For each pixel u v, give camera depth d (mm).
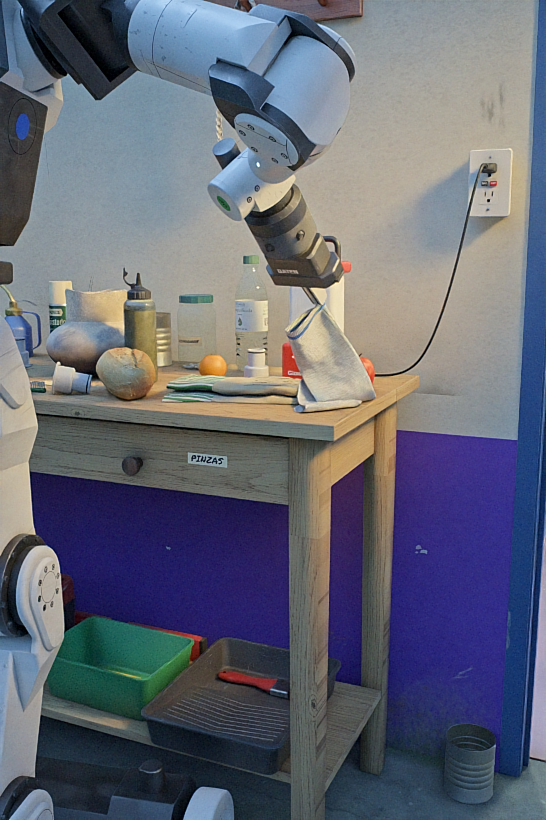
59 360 1608
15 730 1179
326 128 875
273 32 834
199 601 1984
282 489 1291
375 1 1576
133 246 1887
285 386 1363
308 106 842
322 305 1319
